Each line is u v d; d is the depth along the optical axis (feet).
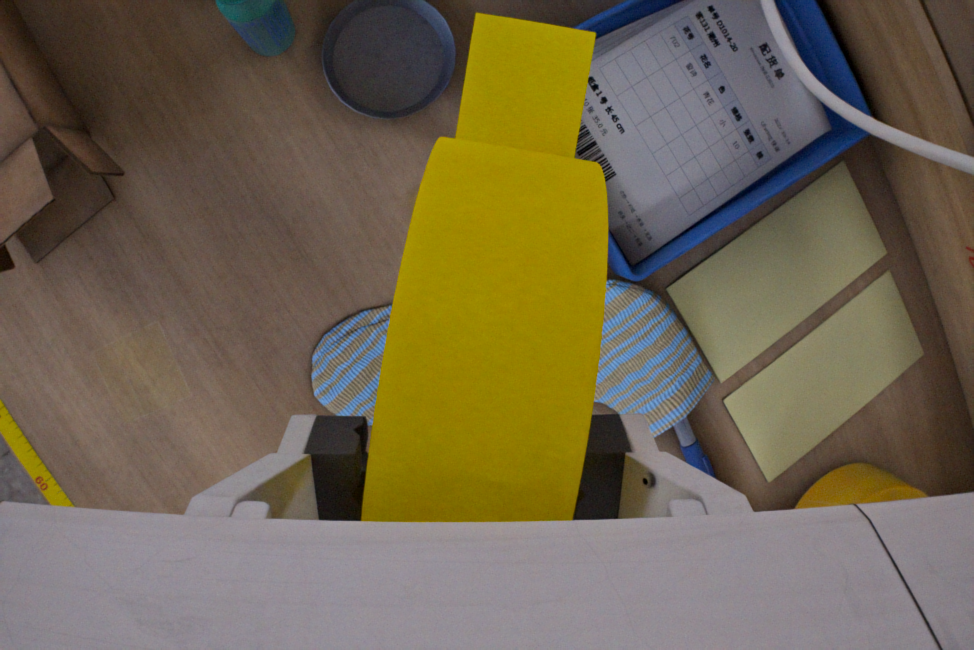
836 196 1.456
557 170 0.504
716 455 1.527
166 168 1.255
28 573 0.290
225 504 0.392
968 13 1.434
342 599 0.295
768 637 0.274
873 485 1.428
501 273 0.434
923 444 1.618
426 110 1.309
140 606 0.282
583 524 0.347
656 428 1.454
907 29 1.135
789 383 1.517
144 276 1.284
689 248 1.329
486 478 0.417
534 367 0.419
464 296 0.426
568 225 0.458
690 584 0.305
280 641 0.272
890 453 1.605
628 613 0.290
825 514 0.347
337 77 1.270
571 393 0.418
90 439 1.321
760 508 1.570
